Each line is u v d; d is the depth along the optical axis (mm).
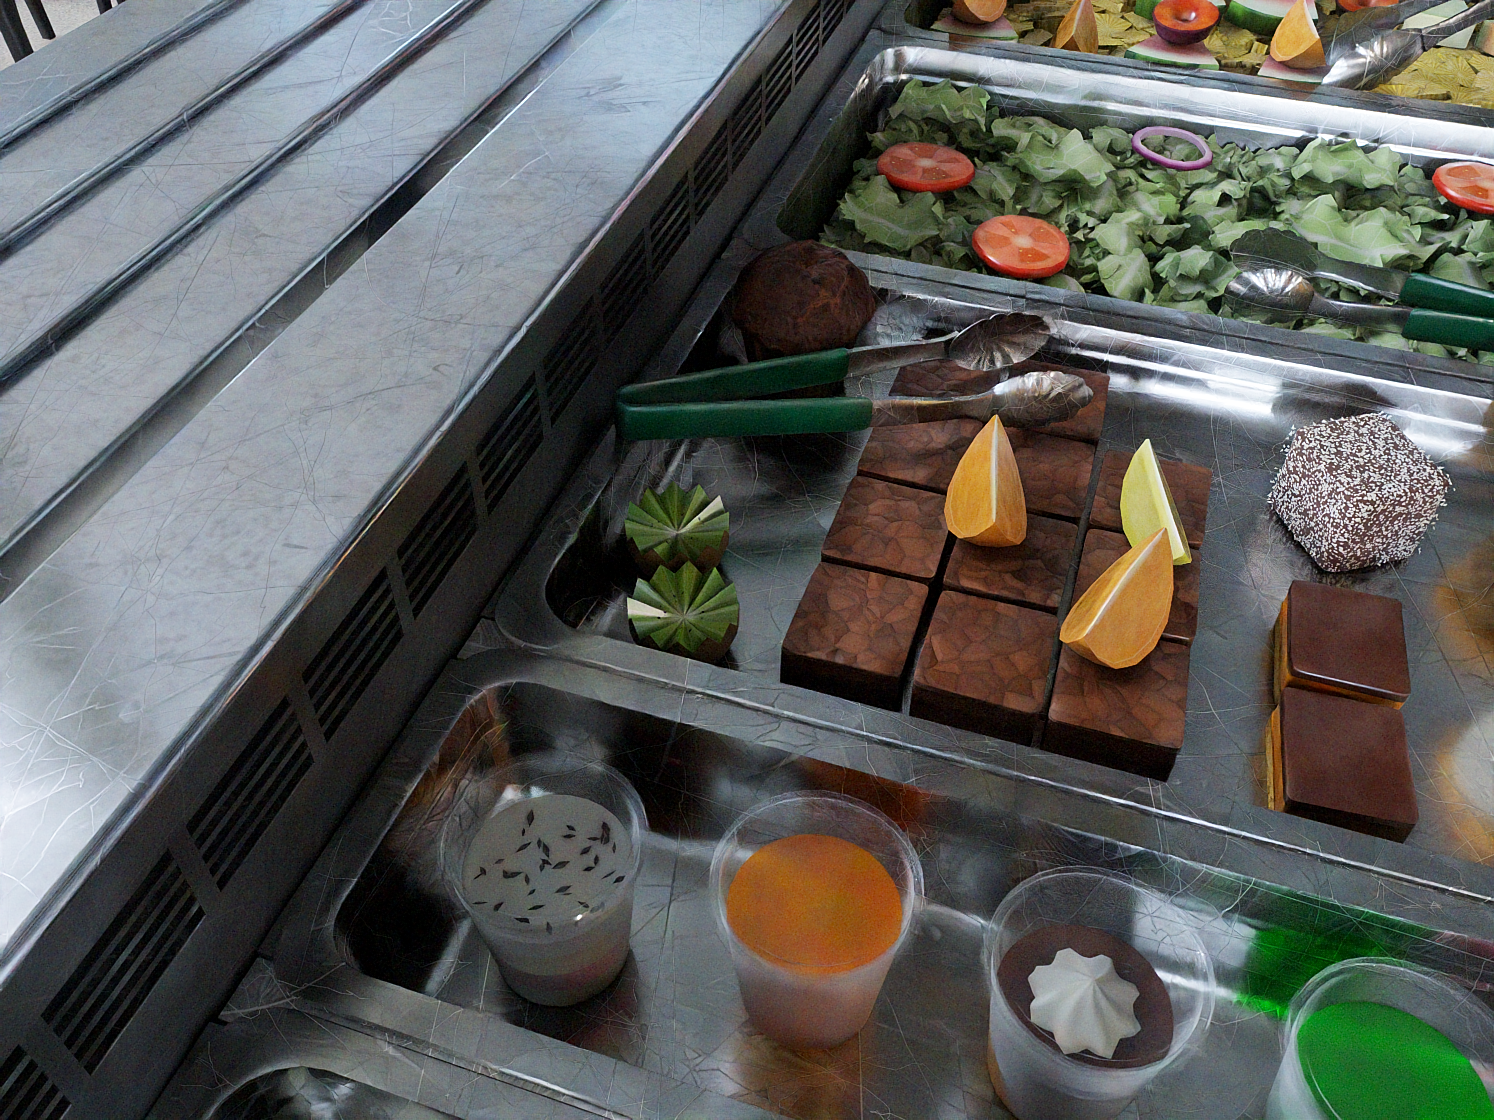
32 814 352
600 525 599
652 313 665
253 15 745
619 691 510
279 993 422
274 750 415
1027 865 483
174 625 402
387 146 631
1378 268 742
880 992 486
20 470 455
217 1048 405
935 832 490
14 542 432
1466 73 996
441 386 492
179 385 494
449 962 494
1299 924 458
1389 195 863
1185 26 950
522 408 585
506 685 514
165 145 630
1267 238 758
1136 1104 457
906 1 1017
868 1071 465
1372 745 511
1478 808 518
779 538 628
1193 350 686
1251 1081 463
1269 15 1020
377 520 444
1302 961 467
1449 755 537
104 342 511
